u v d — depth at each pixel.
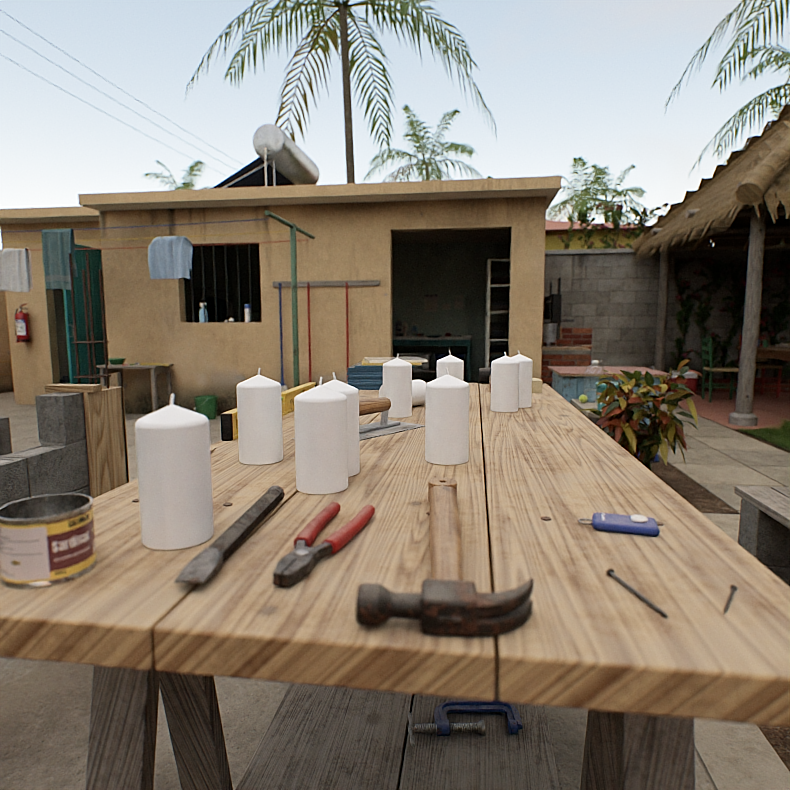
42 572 0.483
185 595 0.473
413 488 0.772
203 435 0.573
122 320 6.831
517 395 1.439
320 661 0.403
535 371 6.221
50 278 4.232
